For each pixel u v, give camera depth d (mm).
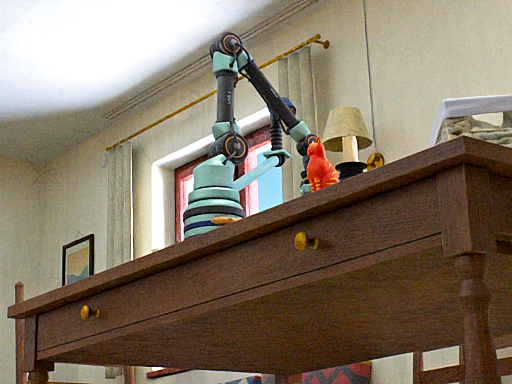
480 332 1493
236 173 5505
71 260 6421
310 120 4744
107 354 2452
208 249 1993
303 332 2265
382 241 1663
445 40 4305
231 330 2205
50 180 6847
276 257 1861
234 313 2023
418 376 3048
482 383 1466
